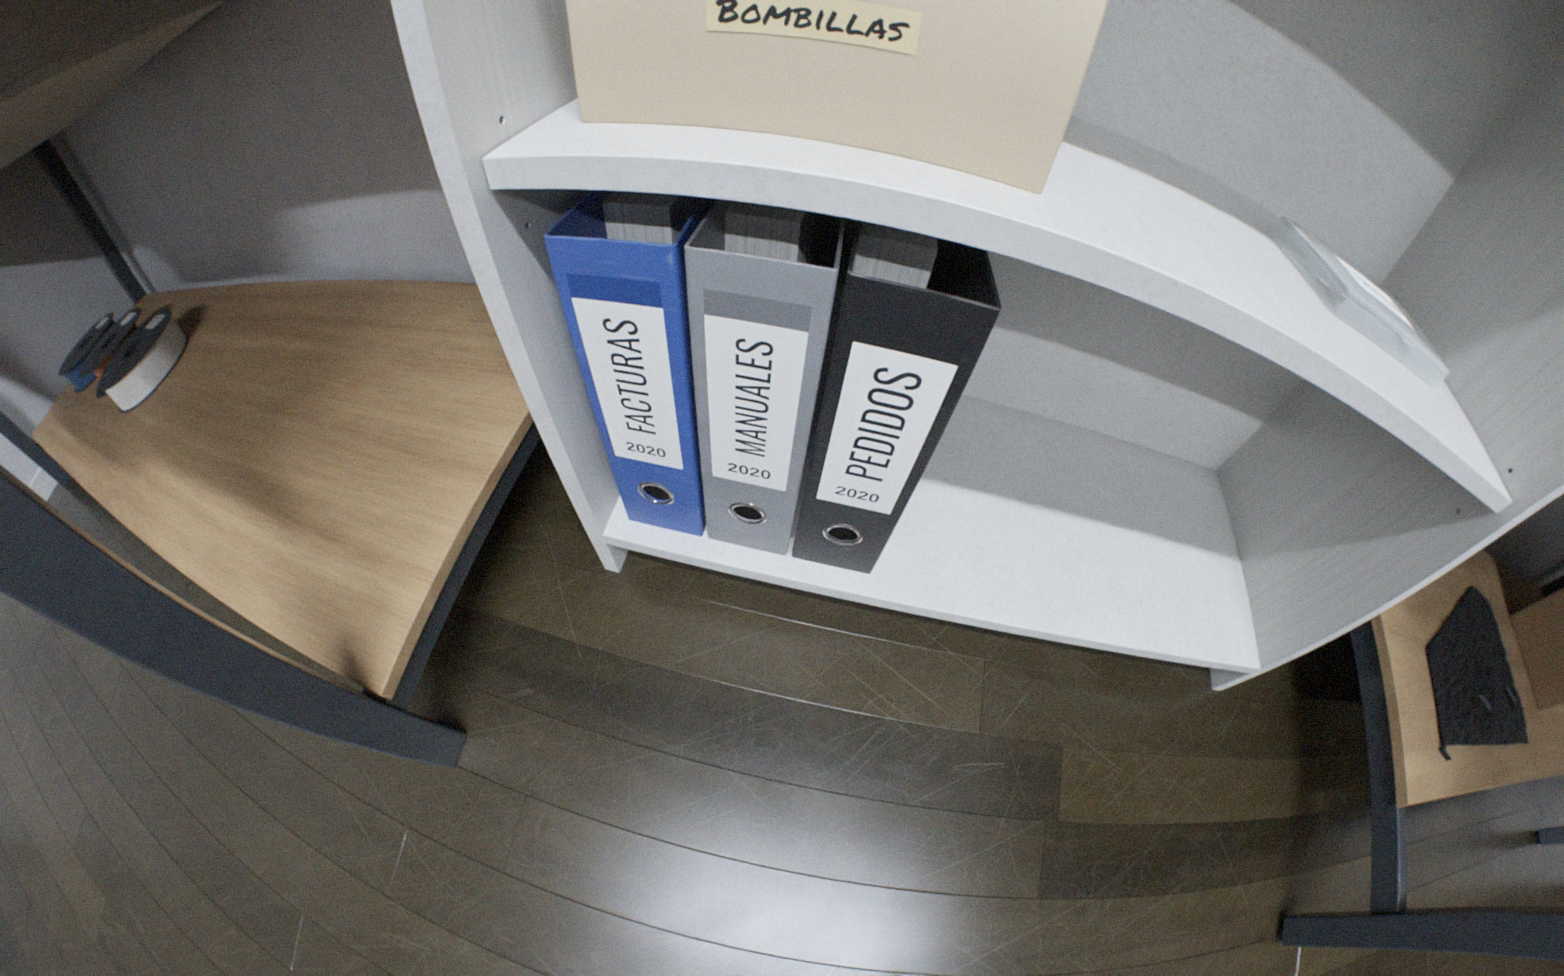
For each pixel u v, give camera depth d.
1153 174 0.257
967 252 0.289
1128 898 0.383
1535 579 0.387
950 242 0.337
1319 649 0.528
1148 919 0.366
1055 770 0.463
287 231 0.574
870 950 0.373
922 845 0.426
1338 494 0.355
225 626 0.200
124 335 0.489
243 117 0.383
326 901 0.336
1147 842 0.414
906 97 0.176
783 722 0.488
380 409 0.471
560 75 0.224
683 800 0.443
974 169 0.195
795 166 0.185
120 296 0.650
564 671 0.501
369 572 0.375
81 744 0.319
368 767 0.423
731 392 0.317
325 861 0.359
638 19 0.167
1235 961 0.315
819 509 0.406
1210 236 0.210
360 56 0.345
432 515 0.408
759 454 0.364
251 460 0.429
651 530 0.493
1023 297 0.480
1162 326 0.449
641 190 0.202
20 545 0.067
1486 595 0.359
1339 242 0.278
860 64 0.169
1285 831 0.393
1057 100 0.156
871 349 0.265
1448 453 0.151
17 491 0.065
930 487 0.536
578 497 0.434
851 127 0.195
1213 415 0.514
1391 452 0.281
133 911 0.233
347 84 0.373
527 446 0.496
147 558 0.505
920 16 0.145
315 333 0.544
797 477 0.377
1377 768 0.289
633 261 0.248
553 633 0.521
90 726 0.340
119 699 0.379
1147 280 0.176
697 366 0.305
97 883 0.227
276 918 0.307
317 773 0.408
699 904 0.392
